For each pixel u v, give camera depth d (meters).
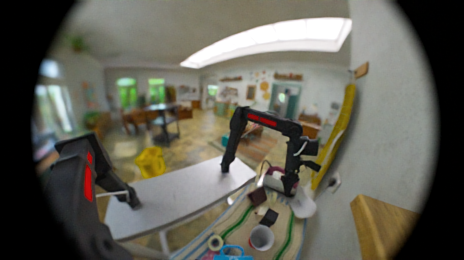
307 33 1.522
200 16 1.198
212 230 0.258
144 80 4.123
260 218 0.283
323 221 0.230
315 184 0.443
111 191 0.138
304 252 0.190
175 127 3.449
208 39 2.132
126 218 0.184
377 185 0.092
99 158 0.101
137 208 0.245
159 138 2.115
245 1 0.858
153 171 1.098
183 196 0.384
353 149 0.251
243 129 0.466
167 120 2.152
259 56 3.132
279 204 0.380
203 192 0.431
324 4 0.509
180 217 0.284
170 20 1.144
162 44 2.023
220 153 2.208
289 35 1.847
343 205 0.181
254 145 2.720
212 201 0.390
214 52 3.676
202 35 1.905
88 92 1.196
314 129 2.795
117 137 1.993
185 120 4.452
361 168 0.174
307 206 0.335
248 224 0.293
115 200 0.220
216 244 0.211
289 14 0.952
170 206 0.316
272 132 3.923
